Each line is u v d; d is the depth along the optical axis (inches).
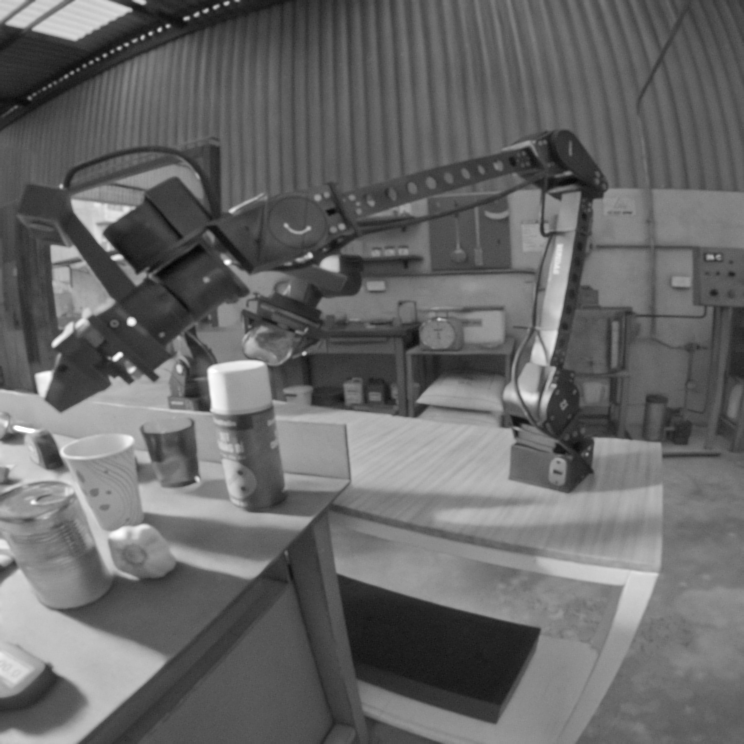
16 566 12.28
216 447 23.82
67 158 153.89
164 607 11.42
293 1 112.95
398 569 56.92
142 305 11.66
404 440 32.92
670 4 81.55
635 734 24.09
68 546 10.72
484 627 33.91
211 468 23.35
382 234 119.53
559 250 23.09
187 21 124.89
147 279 12.25
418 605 37.86
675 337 103.02
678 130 93.57
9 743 4.55
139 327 11.13
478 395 93.80
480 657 30.01
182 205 11.75
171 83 132.17
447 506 22.22
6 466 20.26
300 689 21.02
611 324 89.54
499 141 107.86
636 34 88.52
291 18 114.60
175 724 11.41
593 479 23.97
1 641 8.14
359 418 39.10
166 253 11.70
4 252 177.44
